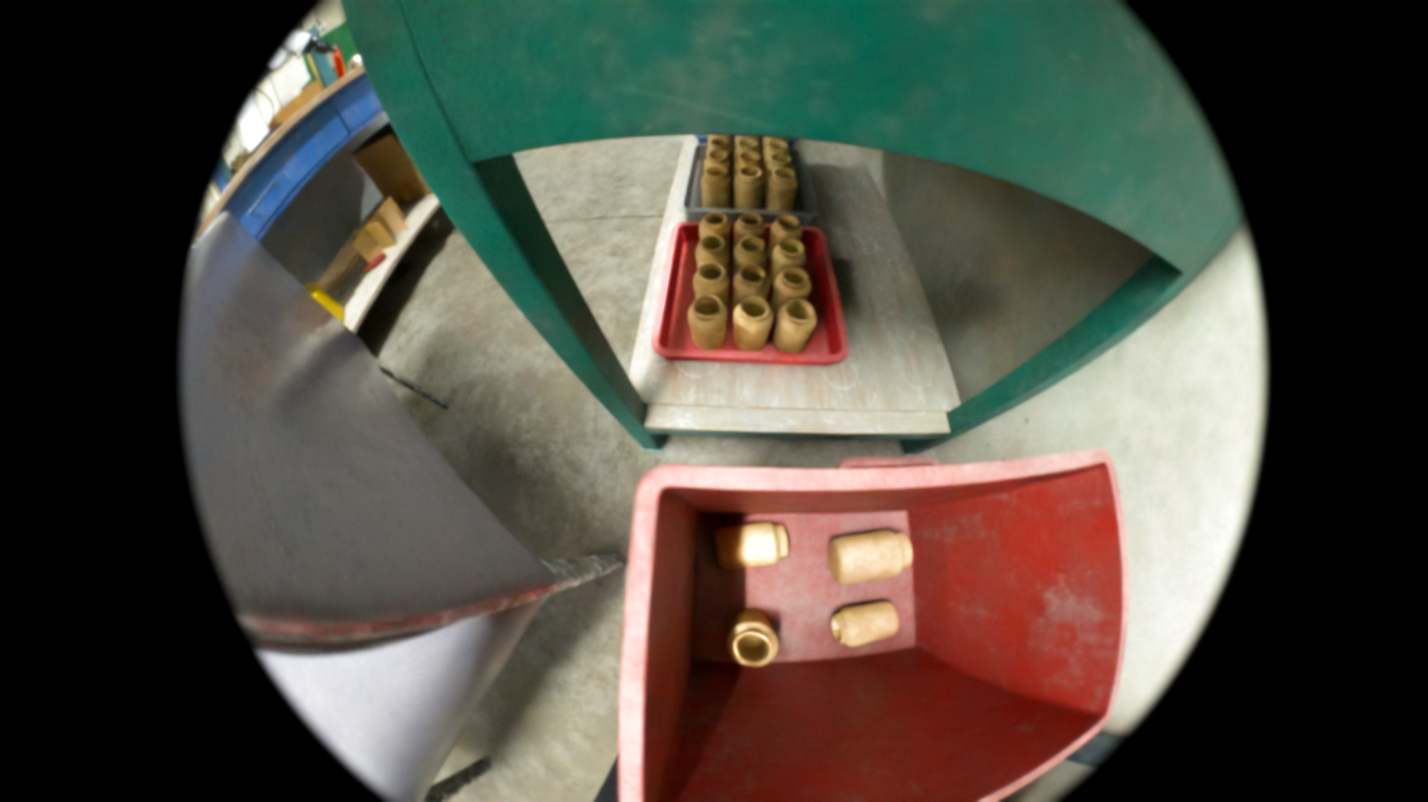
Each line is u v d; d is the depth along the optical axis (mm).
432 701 143
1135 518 192
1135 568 168
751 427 518
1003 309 472
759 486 211
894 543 501
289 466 99
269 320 155
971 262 553
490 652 205
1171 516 138
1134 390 222
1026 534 298
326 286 765
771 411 531
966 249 565
